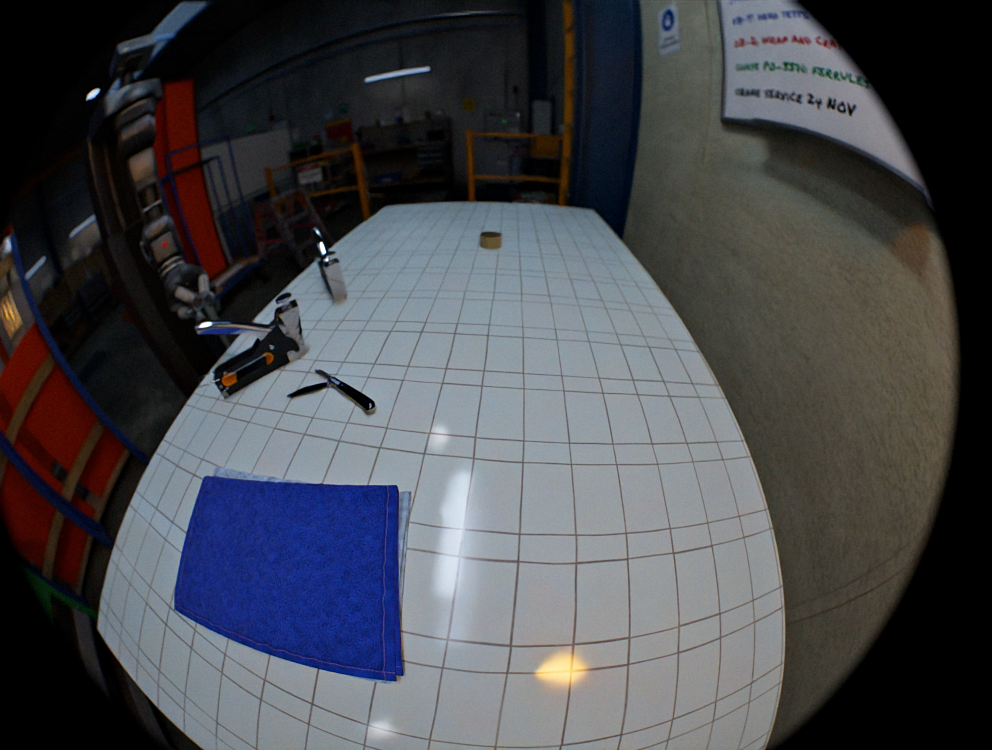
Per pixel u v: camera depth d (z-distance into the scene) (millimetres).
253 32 2279
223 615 151
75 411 546
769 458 430
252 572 193
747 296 541
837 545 158
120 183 295
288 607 176
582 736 95
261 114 3964
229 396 382
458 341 455
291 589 189
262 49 2727
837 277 235
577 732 100
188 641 118
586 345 440
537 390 378
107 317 2821
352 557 220
